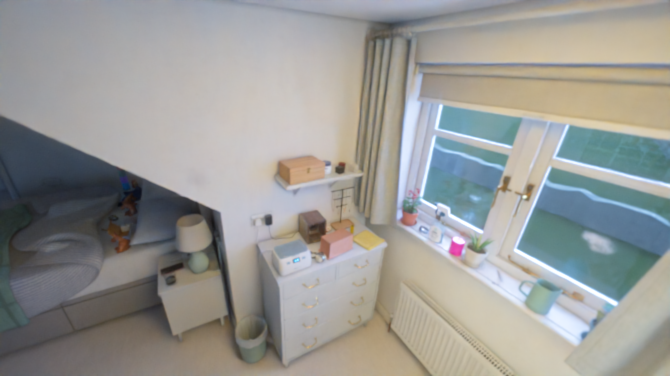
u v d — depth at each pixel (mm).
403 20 1521
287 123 1567
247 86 1379
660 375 755
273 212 1761
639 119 873
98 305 2008
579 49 921
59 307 1882
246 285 1889
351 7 1250
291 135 1610
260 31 1310
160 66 1170
